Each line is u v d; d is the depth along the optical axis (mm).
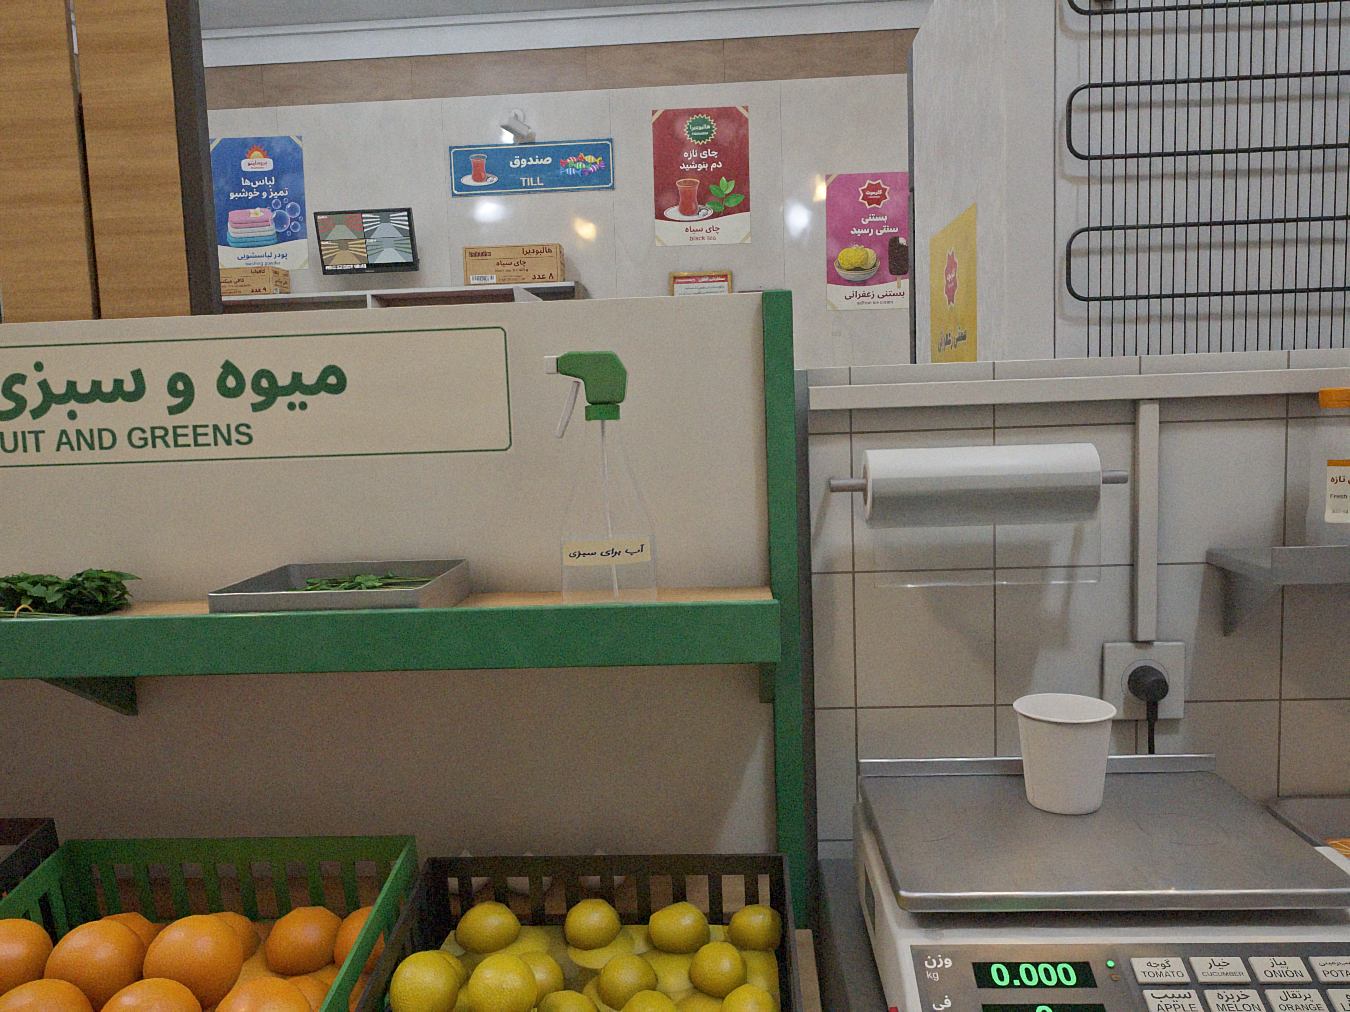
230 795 1185
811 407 1098
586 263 5121
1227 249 1146
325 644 927
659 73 5010
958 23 1348
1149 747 1104
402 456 1134
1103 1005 738
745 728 1145
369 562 1133
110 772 1190
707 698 1144
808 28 4941
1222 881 804
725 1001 894
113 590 1101
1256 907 788
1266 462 1097
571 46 5008
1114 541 1113
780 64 4977
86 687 1088
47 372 1145
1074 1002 742
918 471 1013
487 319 1114
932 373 1105
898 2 4908
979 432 1109
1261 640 1116
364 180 5136
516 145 5071
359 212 4881
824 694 1147
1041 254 1156
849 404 1096
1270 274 1129
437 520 1140
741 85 4996
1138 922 806
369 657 926
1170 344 1159
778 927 1001
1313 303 1147
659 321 1105
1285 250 1142
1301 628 1112
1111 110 1137
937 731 1145
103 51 1158
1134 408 1098
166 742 1183
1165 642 1115
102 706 1182
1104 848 869
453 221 5134
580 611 912
